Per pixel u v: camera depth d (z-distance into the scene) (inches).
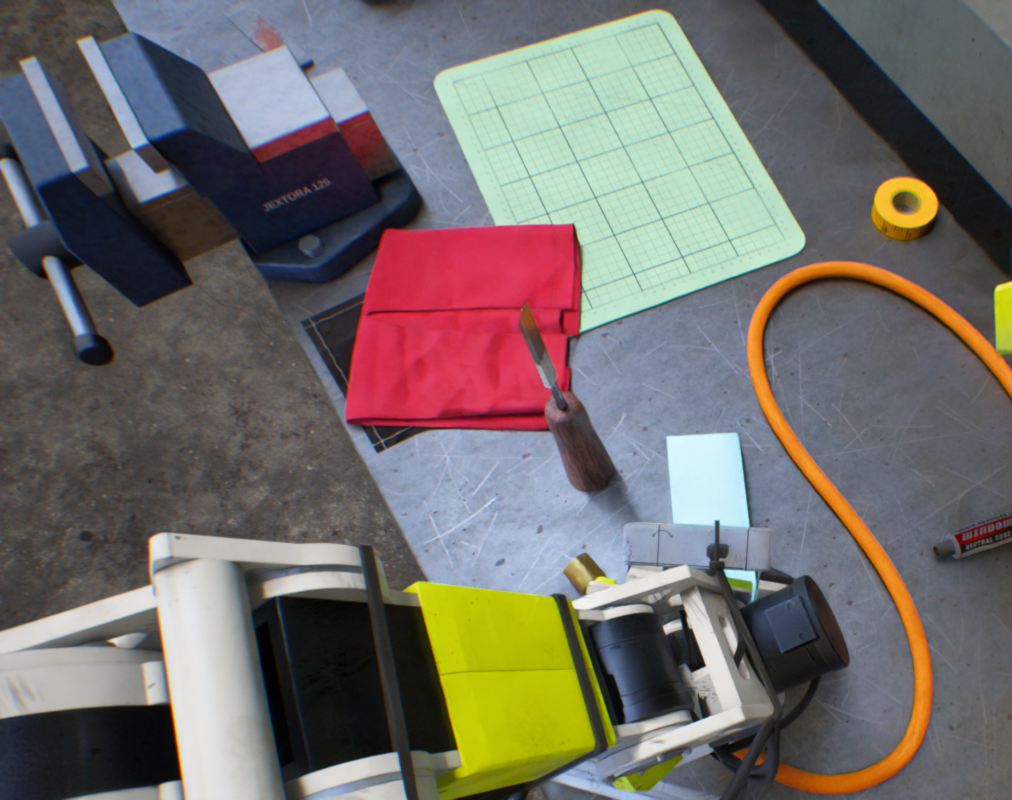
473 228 25.50
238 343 65.21
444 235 25.47
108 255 21.70
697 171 27.52
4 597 57.20
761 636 14.69
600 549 22.71
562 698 10.34
